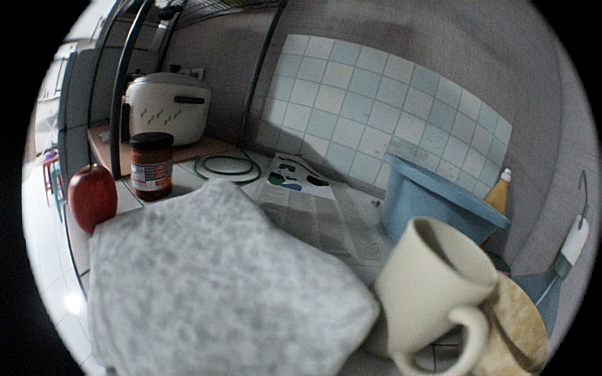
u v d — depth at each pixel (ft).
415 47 1.040
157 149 0.513
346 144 1.494
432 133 1.248
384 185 1.505
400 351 0.264
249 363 0.187
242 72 1.529
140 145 0.447
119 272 0.193
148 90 0.734
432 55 1.016
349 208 1.102
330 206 1.046
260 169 1.231
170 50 1.663
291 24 1.242
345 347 0.238
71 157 0.750
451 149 1.230
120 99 0.430
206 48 1.527
